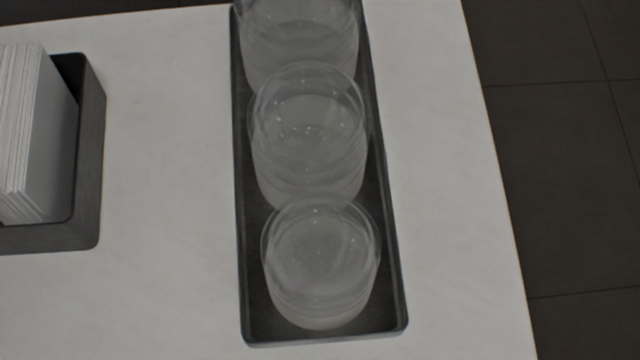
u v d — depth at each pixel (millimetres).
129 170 720
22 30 801
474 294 663
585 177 1670
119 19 806
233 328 649
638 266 1570
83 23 804
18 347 638
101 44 790
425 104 755
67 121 705
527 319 652
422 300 661
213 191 710
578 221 1620
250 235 685
